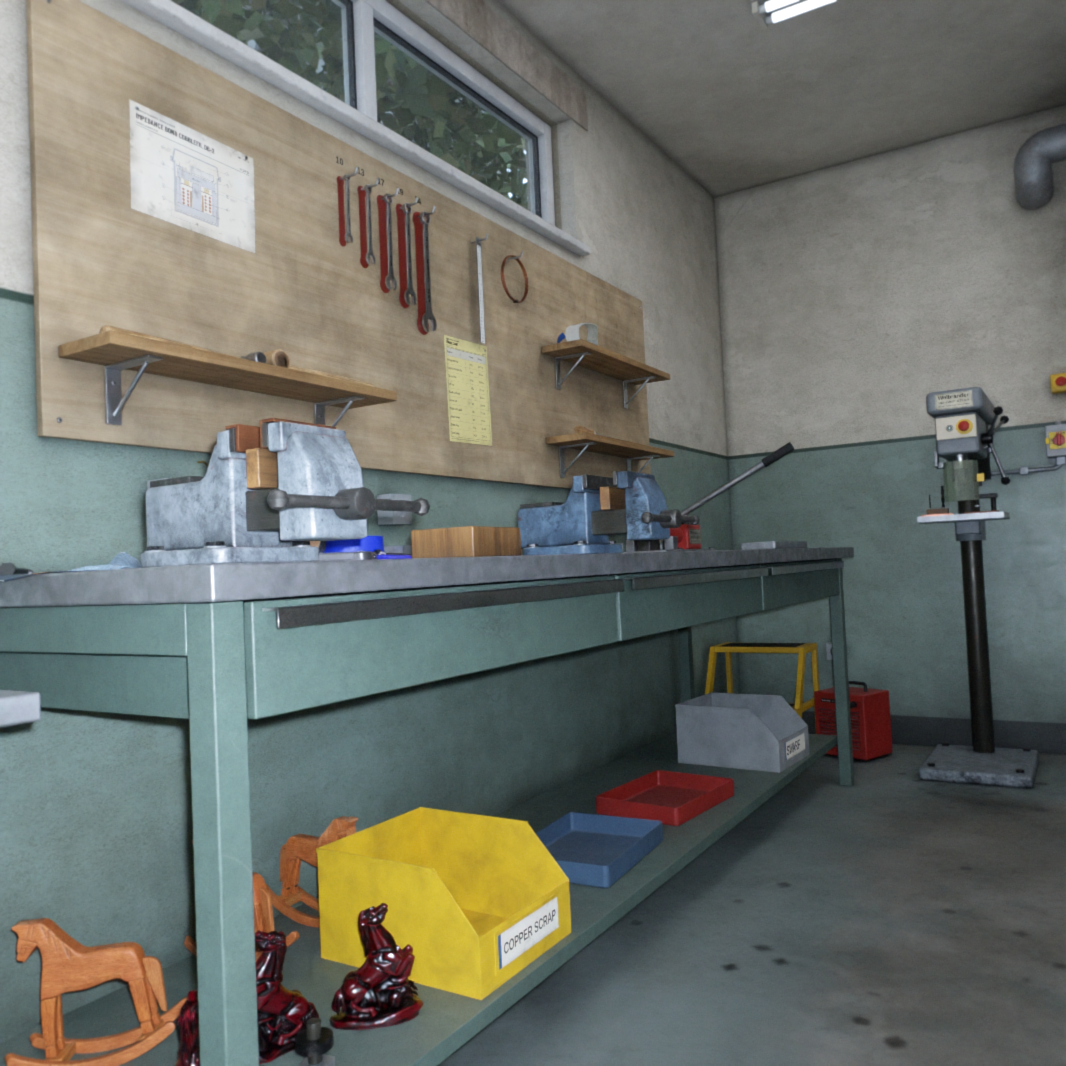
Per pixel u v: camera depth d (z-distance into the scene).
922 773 3.424
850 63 3.360
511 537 1.534
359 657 1.171
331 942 1.642
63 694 1.202
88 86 1.633
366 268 2.248
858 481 4.181
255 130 1.965
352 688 1.157
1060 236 3.758
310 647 1.099
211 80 1.871
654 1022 1.722
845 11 3.035
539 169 3.291
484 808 2.583
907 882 2.386
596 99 3.468
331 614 1.097
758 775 2.881
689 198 4.260
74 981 1.319
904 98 3.639
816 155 4.125
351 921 1.617
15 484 1.504
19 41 1.553
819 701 3.914
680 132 3.843
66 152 1.590
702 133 3.861
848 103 3.659
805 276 4.315
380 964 1.408
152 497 1.080
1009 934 2.040
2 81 1.524
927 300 4.028
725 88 3.499
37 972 1.490
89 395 1.601
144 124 1.728
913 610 4.052
